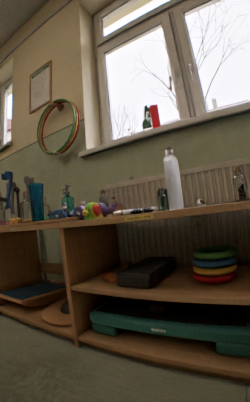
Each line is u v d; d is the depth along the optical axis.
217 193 0.975
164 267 0.862
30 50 1.994
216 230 0.971
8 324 1.080
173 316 0.755
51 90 1.766
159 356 0.662
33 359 0.760
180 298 0.627
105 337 0.824
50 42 1.824
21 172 1.961
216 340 0.621
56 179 1.696
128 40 1.595
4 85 2.559
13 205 1.864
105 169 1.449
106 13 1.708
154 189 1.134
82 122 1.567
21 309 1.168
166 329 0.705
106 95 1.674
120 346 0.748
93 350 0.816
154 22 1.456
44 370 0.692
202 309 0.776
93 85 1.708
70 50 1.673
